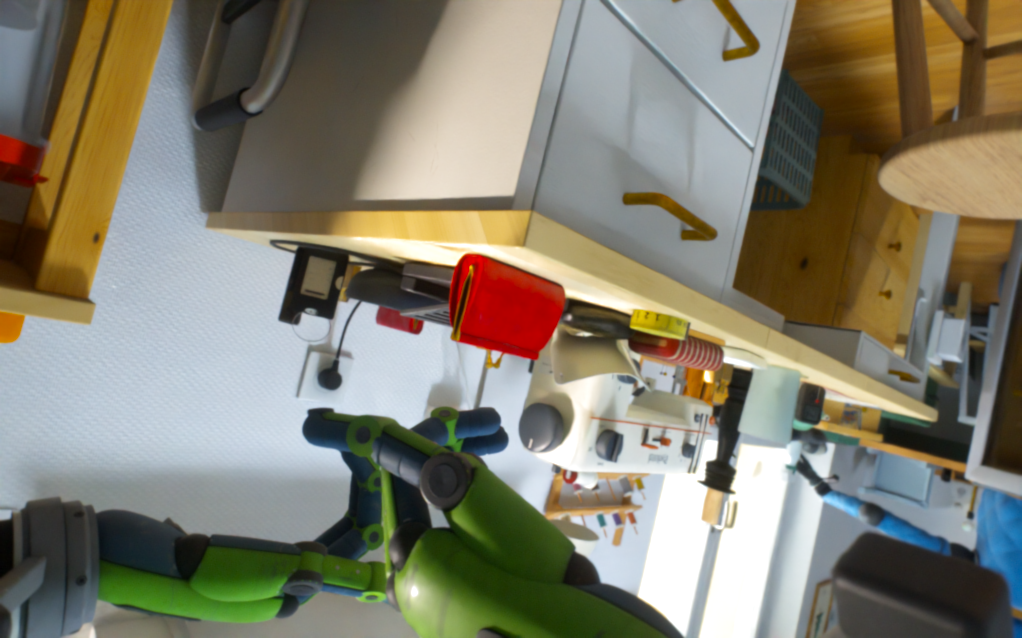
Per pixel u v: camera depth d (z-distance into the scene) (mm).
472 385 1221
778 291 1641
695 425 950
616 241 452
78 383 751
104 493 786
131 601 265
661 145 477
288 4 532
